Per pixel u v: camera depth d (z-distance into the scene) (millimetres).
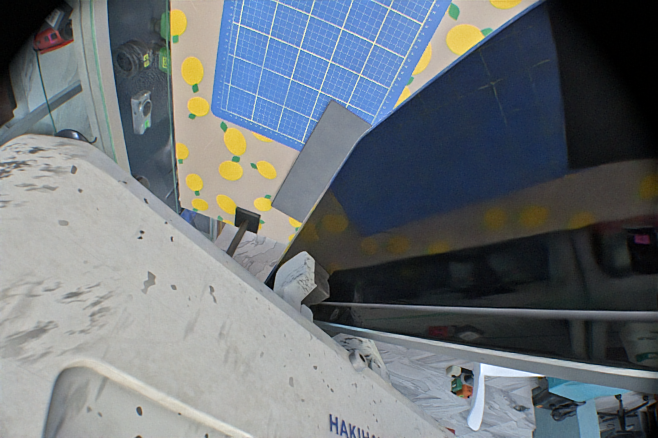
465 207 88
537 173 71
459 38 405
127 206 57
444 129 135
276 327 74
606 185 53
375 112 515
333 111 523
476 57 158
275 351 70
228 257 74
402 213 120
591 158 59
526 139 82
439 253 85
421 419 114
